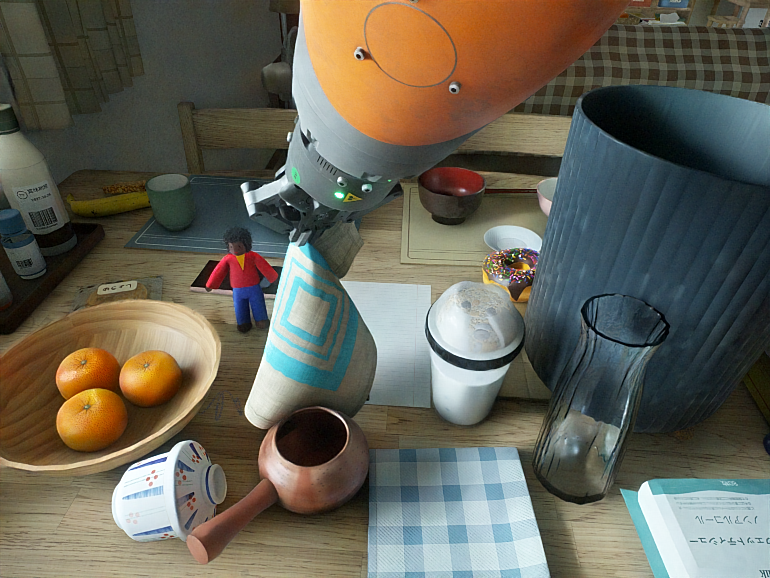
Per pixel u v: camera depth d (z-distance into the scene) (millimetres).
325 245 506
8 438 532
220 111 1152
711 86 1906
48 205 799
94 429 525
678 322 454
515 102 219
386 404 614
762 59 1909
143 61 1487
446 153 278
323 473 467
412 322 732
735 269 412
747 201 379
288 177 356
